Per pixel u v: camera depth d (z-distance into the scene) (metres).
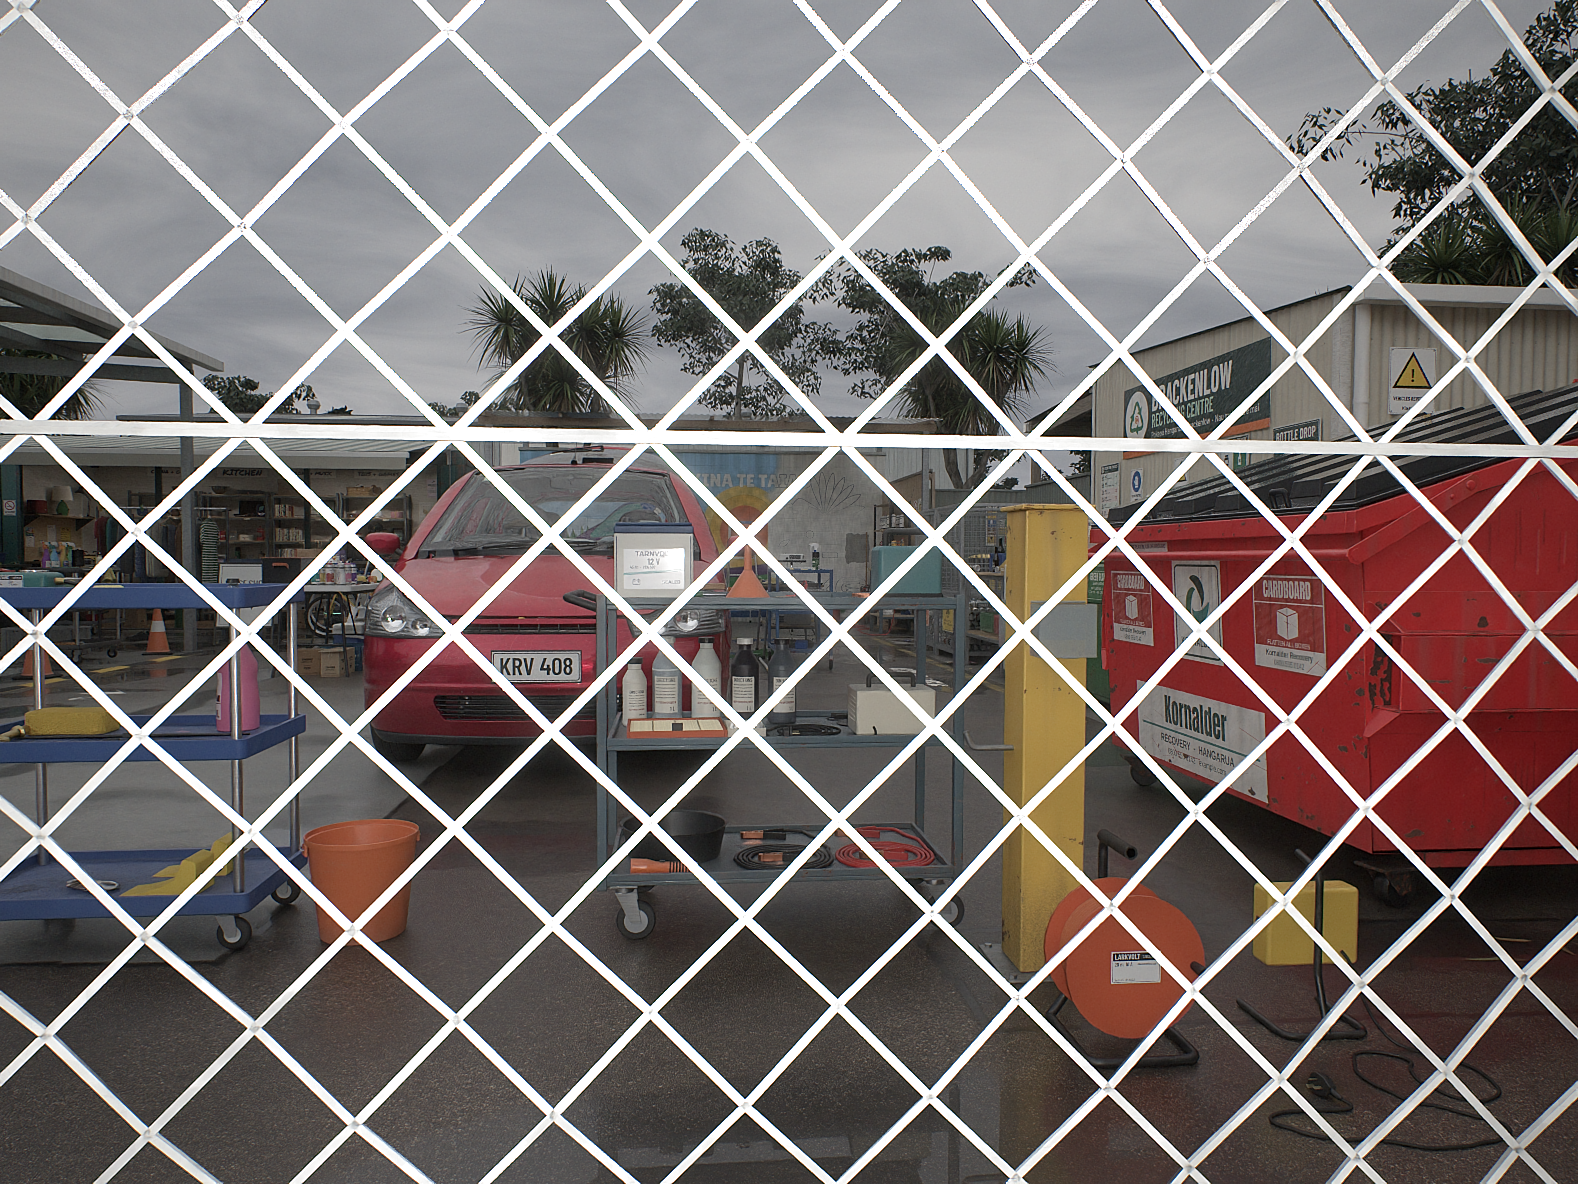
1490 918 2.944
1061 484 0.352
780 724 3.054
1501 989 2.454
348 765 5.043
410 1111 1.892
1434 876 0.370
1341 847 3.671
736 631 14.566
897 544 15.203
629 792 4.486
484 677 4.516
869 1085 1.993
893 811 4.168
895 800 4.359
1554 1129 1.849
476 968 2.553
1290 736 3.316
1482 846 2.987
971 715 6.761
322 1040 2.169
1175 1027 2.247
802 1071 2.046
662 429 0.339
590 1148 0.344
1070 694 2.509
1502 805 2.988
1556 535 2.973
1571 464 2.969
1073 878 2.528
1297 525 3.132
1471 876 0.372
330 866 2.667
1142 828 3.920
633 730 2.766
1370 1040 2.190
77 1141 1.790
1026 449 0.351
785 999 2.381
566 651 4.523
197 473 0.324
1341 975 2.533
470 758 5.233
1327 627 3.090
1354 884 3.250
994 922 2.894
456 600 4.678
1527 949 2.709
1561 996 2.416
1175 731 4.097
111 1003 2.344
